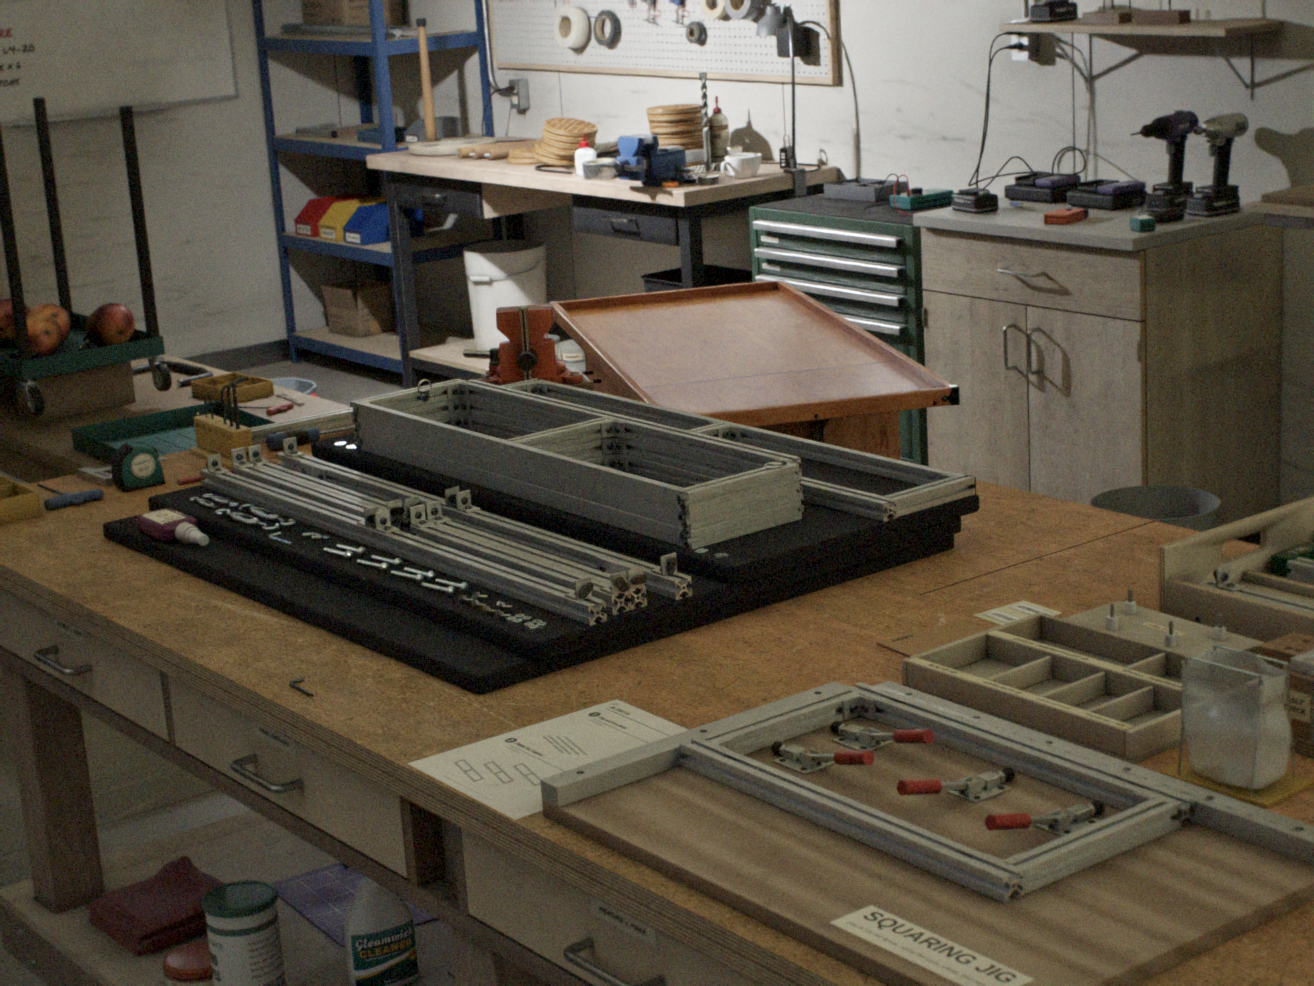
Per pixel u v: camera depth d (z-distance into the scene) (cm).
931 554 317.2
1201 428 583.5
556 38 806.8
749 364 499.3
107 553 344.6
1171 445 577.7
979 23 658.5
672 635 291.7
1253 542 603.9
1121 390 572.6
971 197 607.8
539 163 771.7
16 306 602.9
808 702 253.2
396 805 268.4
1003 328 600.8
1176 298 569.4
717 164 738.4
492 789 246.1
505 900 252.5
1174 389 574.8
